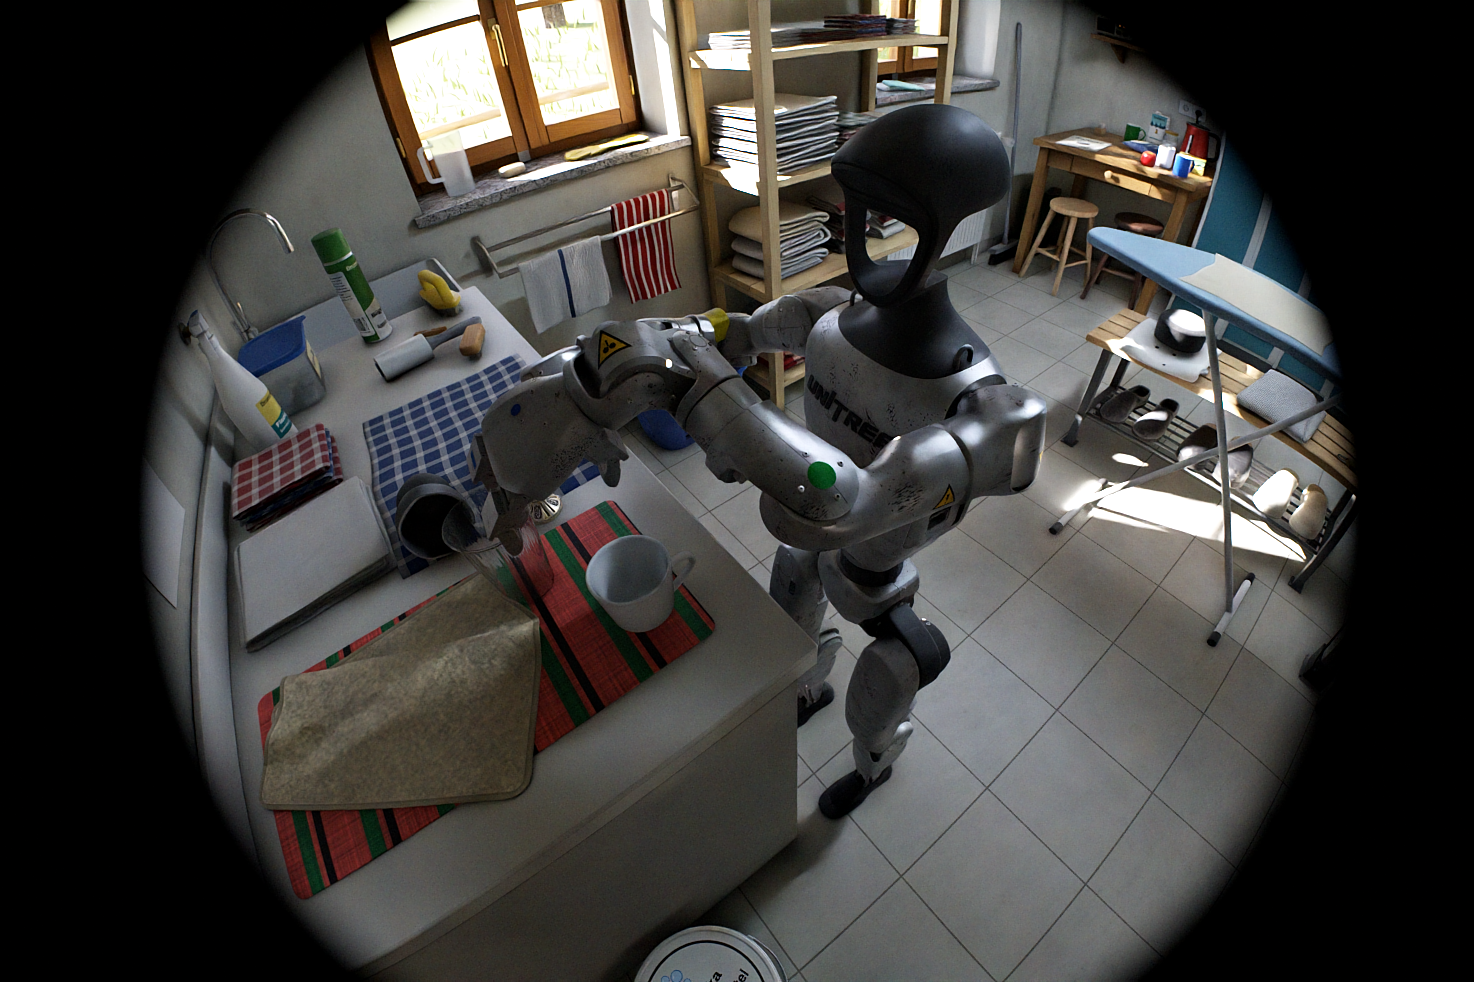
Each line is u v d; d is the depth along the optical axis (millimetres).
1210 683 1328
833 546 375
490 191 1494
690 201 1916
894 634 755
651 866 634
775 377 2121
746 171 1711
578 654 549
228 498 767
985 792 1222
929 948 1017
